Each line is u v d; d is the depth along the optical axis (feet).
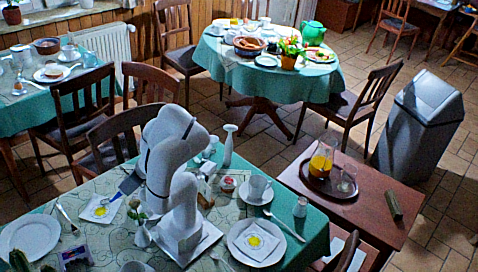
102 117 7.280
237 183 4.815
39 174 7.888
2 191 7.376
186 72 9.335
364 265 5.858
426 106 7.349
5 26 7.539
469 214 8.080
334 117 8.296
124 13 9.595
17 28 7.585
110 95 6.726
